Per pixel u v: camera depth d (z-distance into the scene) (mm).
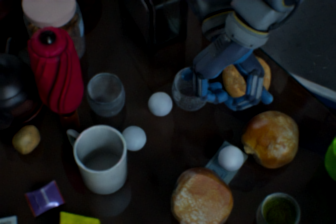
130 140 1100
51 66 917
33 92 1125
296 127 1109
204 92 963
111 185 1059
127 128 1114
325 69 1665
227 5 997
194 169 1029
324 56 1684
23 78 1102
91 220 1044
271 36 1712
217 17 992
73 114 1094
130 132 1103
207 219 1032
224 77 1178
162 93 1145
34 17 1094
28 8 1104
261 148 1090
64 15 1097
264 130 1088
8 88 1087
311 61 1676
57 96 983
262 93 1026
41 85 967
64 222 1042
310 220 1089
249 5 893
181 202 1024
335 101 1632
